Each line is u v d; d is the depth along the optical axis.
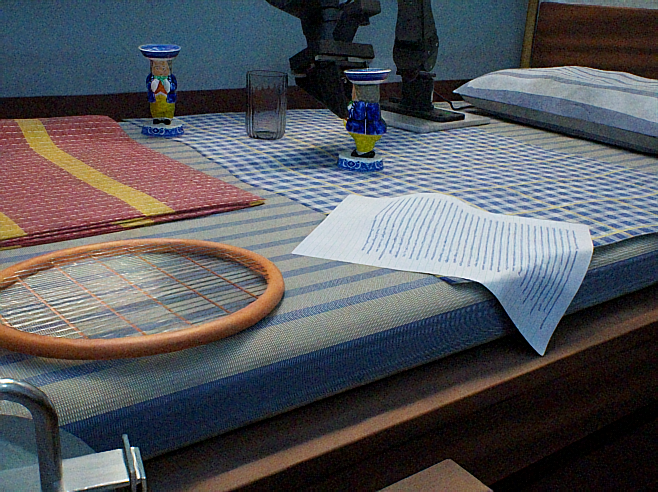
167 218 0.729
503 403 0.638
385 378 0.609
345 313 0.556
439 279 0.626
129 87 1.280
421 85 1.331
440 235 0.716
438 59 1.696
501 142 1.214
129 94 1.284
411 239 0.697
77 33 1.199
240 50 1.385
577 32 1.673
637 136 1.171
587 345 0.688
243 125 1.230
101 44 1.228
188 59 1.329
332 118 1.342
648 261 0.779
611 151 1.199
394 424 0.547
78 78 1.223
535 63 1.781
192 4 1.300
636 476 1.211
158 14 1.270
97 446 0.439
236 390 0.491
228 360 0.490
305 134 1.187
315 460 0.505
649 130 1.149
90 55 1.223
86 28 1.205
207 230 0.713
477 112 1.508
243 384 0.494
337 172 0.959
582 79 1.316
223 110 1.404
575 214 0.835
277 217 0.764
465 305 0.617
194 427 0.480
